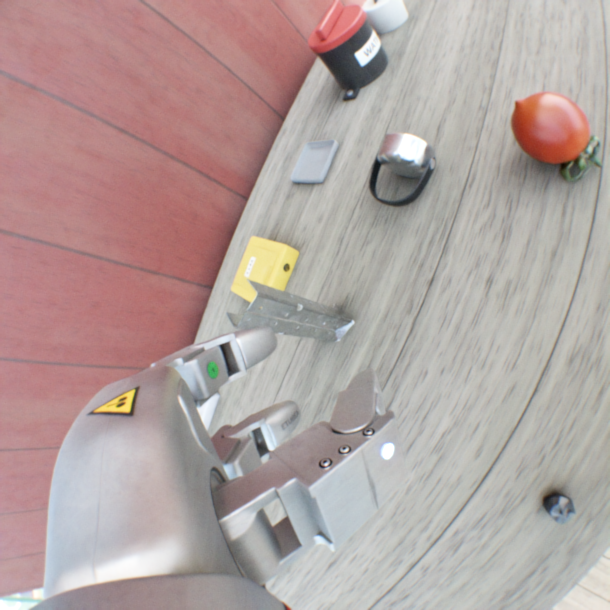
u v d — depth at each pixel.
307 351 0.310
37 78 0.191
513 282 0.184
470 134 0.222
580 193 0.153
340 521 0.056
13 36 0.149
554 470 0.136
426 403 0.214
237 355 0.144
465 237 0.216
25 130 0.208
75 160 0.265
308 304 0.219
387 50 0.311
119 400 0.063
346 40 0.260
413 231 0.251
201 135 0.370
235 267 0.439
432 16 0.265
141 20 0.234
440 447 0.197
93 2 0.185
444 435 0.197
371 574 0.200
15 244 0.247
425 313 0.230
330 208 0.328
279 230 0.384
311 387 0.296
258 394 0.349
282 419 0.157
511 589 0.124
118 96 0.267
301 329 0.224
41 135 0.224
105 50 0.227
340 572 0.219
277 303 0.183
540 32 0.168
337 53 0.279
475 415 0.185
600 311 0.137
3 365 0.270
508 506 0.150
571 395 0.142
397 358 0.241
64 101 0.225
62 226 0.284
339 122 0.347
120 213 0.334
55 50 0.189
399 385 0.233
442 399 0.206
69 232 0.293
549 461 0.141
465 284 0.211
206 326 0.465
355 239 0.295
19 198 0.233
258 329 0.158
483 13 0.214
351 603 0.201
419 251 0.244
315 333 0.243
